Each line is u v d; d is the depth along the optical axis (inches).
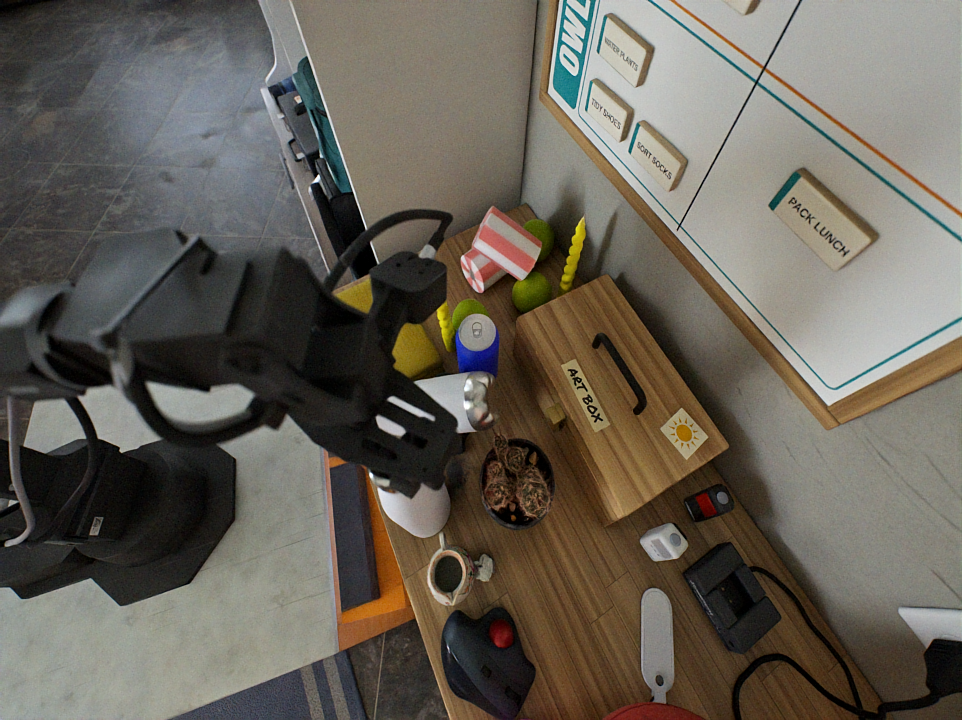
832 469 16.66
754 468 20.74
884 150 10.89
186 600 21.11
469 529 21.91
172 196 77.01
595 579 20.88
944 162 9.94
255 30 103.50
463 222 32.18
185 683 19.57
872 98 10.71
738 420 20.49
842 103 11.33
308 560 21.97
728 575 19.78
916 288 11.38
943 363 11.31
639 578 20.90
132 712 19.08
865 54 10.51
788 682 19.01
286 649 20.19
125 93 91.38
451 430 10.15
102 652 20.10
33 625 20.59
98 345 5.91
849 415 14.33
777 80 12.59
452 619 19.13
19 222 73.89
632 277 24.00
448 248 30.69
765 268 15.33
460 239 31.09
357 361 8.25
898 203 11.04
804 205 12.76
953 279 10.60
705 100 14.99
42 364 7.01
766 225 14.66
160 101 90.13
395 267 11.35
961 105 9.34
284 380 7.11
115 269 7.43
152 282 6.69
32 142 83.77
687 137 16.28
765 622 18.87
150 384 26.53
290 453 24.55
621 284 25.28
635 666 19.26
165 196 77.00
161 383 7.89
